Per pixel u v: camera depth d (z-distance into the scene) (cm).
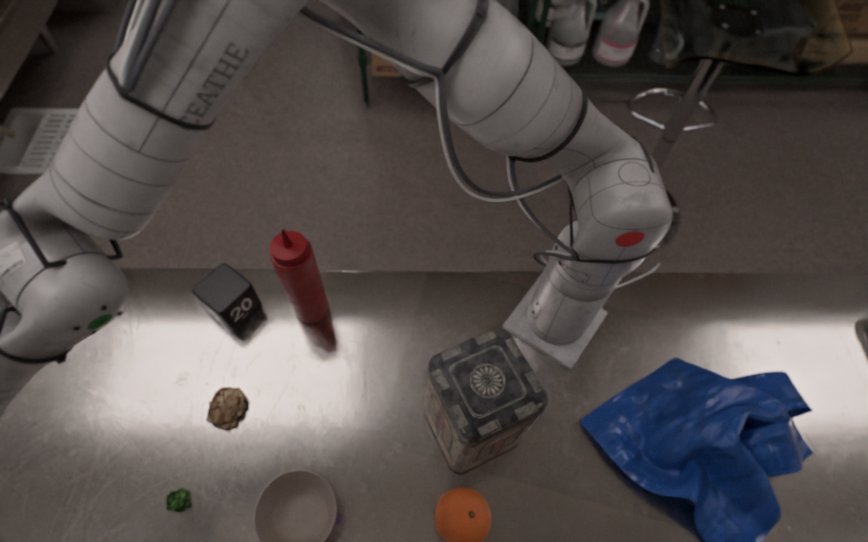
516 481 70.2
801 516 68.7
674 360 75.9
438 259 189.9
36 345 38.1
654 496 69.6
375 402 75.2
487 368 58.5
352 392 75.9
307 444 72.0
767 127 227.7
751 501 67.6
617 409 74.9
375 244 192.6
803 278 87.3
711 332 81.9
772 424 68.7
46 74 234.7
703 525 66.9
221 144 215.8
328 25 33.5
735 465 65.8
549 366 78.5
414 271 86.4
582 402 75.8
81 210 34.7
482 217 199.8
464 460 63.1
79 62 239.2
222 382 76.2
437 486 69.7
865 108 235.1
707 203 205.6
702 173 213.5
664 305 84.2
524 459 71.6
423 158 214.3
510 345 59.9
